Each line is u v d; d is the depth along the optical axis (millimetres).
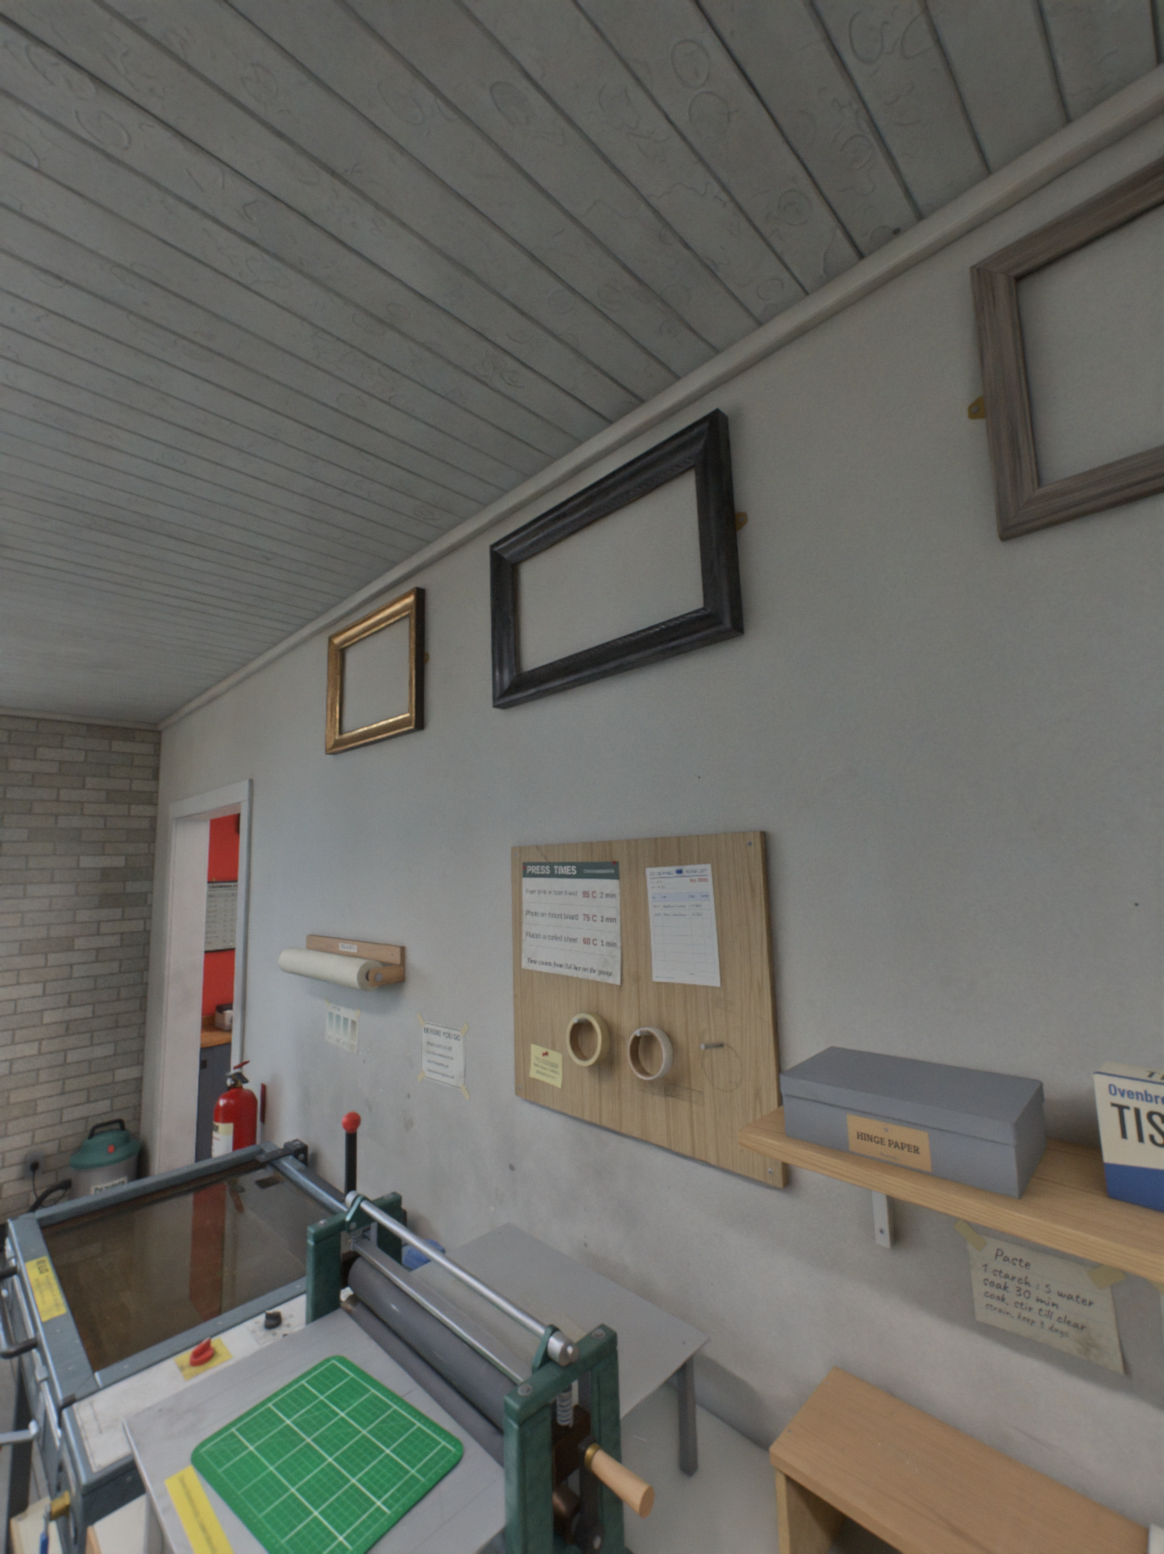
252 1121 2456
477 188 915
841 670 1048
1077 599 837
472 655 1771
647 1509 711
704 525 1232
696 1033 1168
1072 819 824
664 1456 1024
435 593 1927
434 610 1924
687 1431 998
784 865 1092
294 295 1075
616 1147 1301
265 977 2623
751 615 1171
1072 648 837
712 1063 1141
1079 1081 801
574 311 1123
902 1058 905
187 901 3680
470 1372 897
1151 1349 739
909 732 968
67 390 1269
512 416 1379
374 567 2050
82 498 1631
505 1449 751
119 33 735
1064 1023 815
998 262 909
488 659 1719
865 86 809
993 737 892
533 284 1069
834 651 1058
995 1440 834
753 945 1102
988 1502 757
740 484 1207
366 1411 910
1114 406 824
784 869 1092
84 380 1245
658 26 743
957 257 969
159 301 1079
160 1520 771
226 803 3049
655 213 960
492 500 1694
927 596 964
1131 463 791
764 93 813
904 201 952
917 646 969
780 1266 1048
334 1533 743
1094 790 811
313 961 2046
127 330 1134
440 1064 1738
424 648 1946
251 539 1853
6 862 3494
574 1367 804
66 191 904
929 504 971
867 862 998
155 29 733
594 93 806
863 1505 758
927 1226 905
